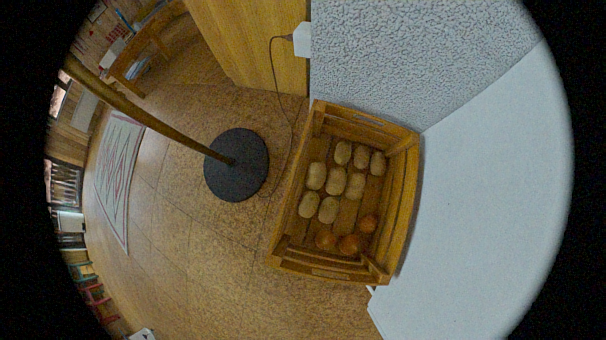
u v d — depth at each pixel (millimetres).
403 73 214
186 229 434
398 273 262
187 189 472
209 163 475
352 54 220
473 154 162
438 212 225
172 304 313
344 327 346
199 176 485
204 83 590
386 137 397
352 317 360
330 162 489
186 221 441
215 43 328
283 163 499
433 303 119
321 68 277
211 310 343
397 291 228
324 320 359
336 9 142
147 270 347
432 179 275
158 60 712
